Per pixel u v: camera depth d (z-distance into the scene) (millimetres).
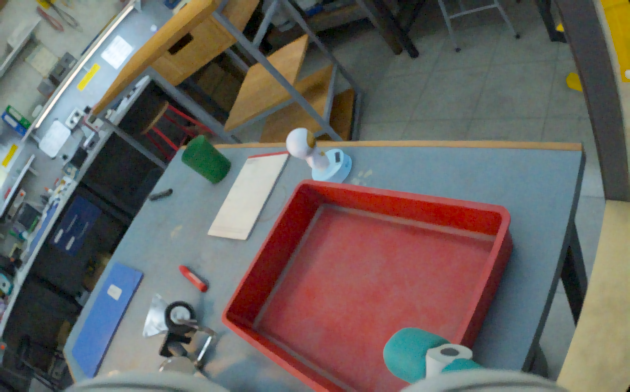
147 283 955
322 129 1867
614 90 239
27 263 2195
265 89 1923
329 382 469
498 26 1844
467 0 2146
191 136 3560
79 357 977
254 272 626
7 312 2067
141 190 3247
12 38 2297
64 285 2942
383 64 2312
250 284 623
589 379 267
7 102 2522
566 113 1327
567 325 957
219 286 756
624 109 249
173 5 3093
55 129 2821
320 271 610
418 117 1857
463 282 451
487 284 392
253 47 1567
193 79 3377
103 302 1055
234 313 609
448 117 1730
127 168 3254
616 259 308
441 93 1847
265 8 2824
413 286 493
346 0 2453
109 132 2495
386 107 2058
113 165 3173
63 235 2354
